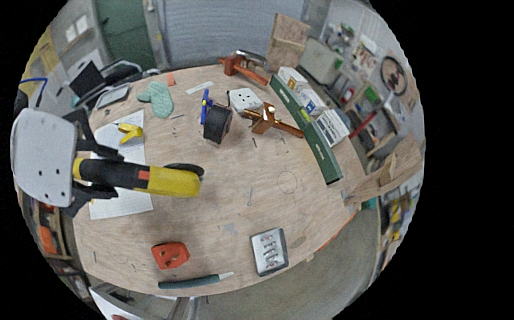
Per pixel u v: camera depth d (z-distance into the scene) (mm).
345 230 704
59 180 55
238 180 253
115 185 129
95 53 1032
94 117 339
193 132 309
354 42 827
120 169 131
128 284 108
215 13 1222
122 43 1278
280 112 356
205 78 432
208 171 262
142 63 1779
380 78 635
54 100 745
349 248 556
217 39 1627
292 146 297
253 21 1396
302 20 1247
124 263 140
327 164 238
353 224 711
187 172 190
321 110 346
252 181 253
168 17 1113
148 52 1658
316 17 1141
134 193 227
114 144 284
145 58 1735
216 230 203
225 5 1117
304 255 162
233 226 207
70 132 69
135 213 206
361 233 600
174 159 272
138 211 208
